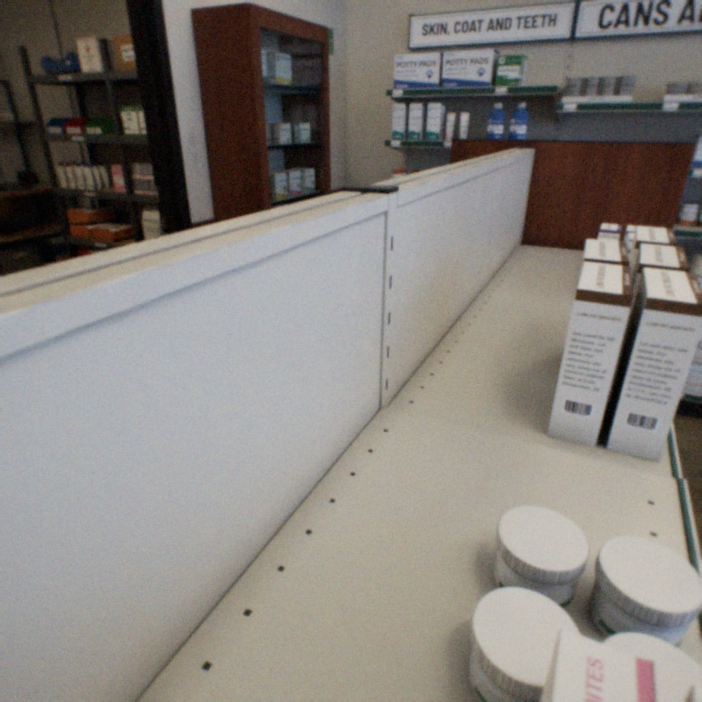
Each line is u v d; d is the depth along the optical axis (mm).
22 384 239
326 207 498
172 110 2040
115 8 3836
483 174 1033
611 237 1313
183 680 369
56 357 252
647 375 588
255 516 461
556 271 1416
